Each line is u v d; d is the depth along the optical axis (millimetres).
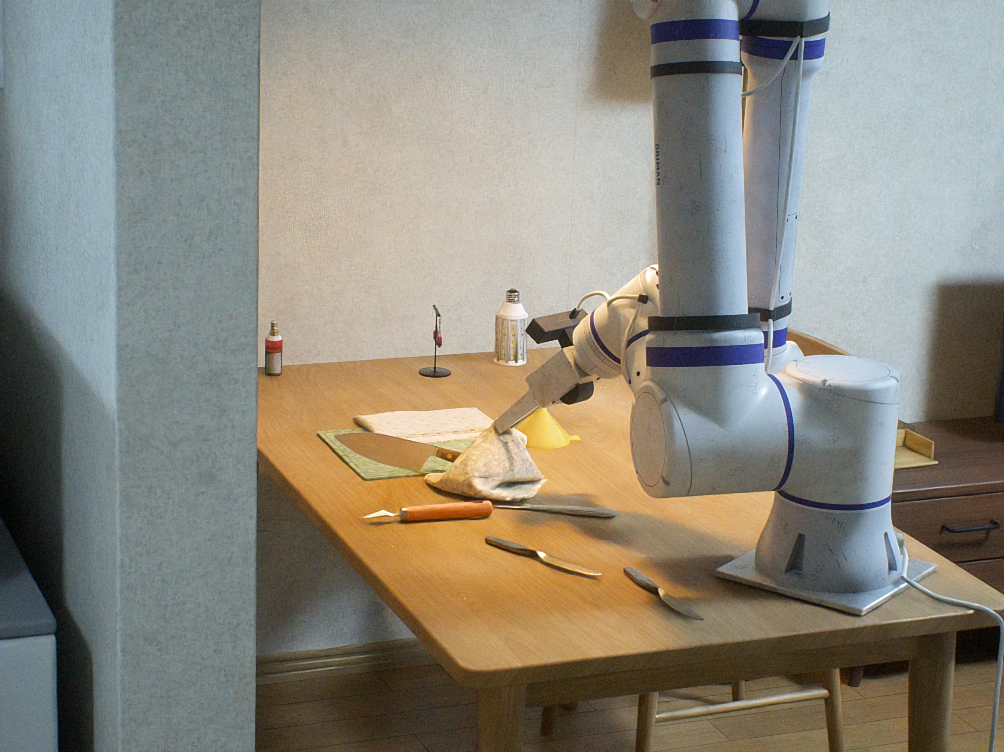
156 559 1591
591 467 3606
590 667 2868
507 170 4415
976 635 4896
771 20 3050
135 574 1588
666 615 3011
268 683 4514
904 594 3117
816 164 4662
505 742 2914
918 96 4707
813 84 4610
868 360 3147
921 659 3139
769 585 3104
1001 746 4356
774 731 4385
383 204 4341
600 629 2955
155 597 1598
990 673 4698
